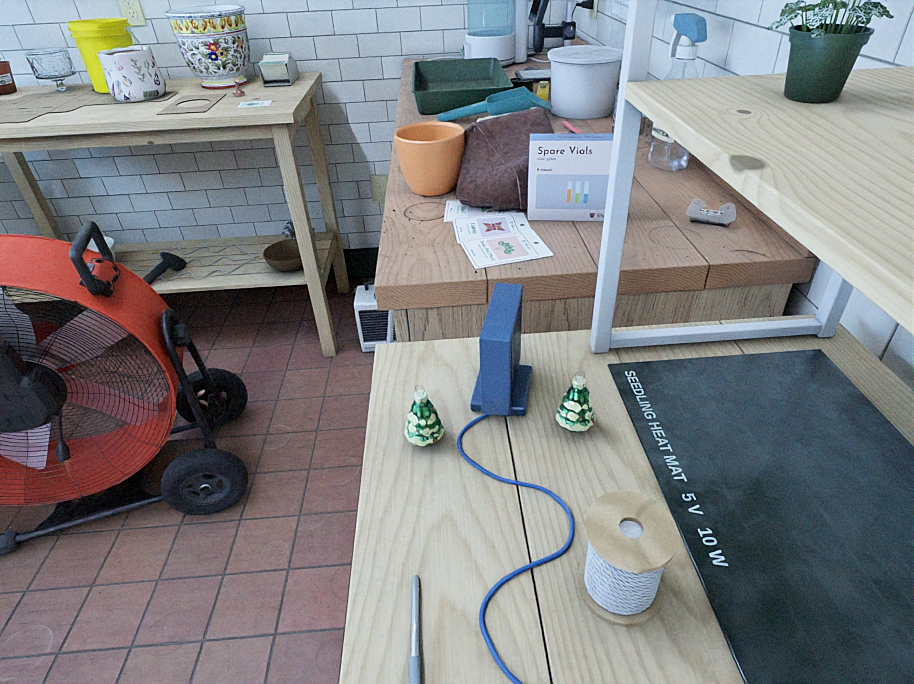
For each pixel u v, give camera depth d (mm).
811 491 473
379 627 396
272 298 2442
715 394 573
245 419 1832
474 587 418
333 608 1309
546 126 924
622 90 481
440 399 586
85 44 1729
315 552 1429
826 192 269
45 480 1497
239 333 2232
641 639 383
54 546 1473
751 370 601
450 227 876
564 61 1266
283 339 2187
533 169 838
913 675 357
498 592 414
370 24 1970
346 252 2467
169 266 2008
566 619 396
